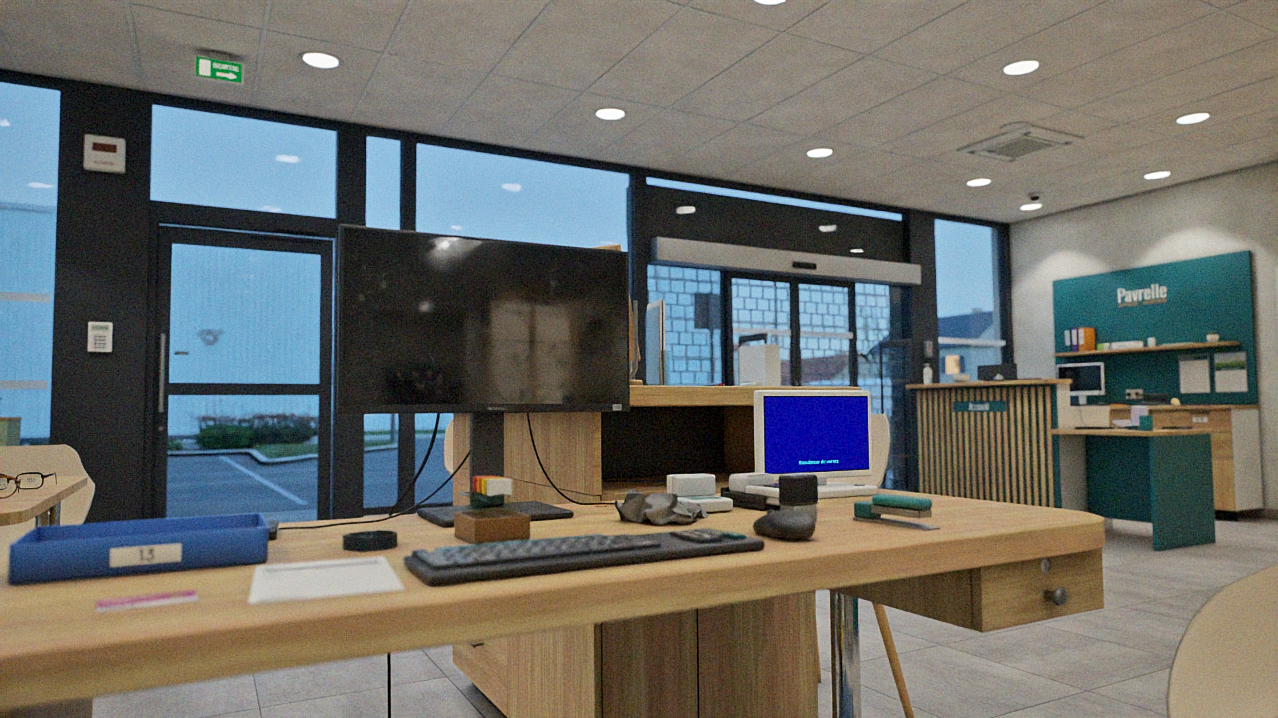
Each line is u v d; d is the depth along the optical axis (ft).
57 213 15.290
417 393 4.442
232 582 2.924
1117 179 23.076
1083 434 18.130
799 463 5.584
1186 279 23.200
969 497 21.119
